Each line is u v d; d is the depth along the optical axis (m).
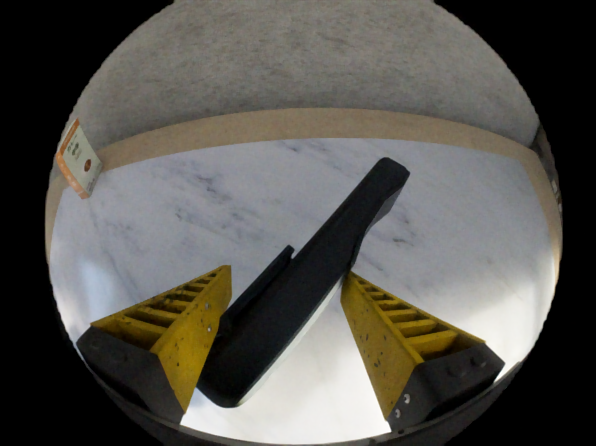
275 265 0.099
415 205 0.292
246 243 0.260
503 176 0.342
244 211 0.279
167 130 0.358
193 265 0.244
